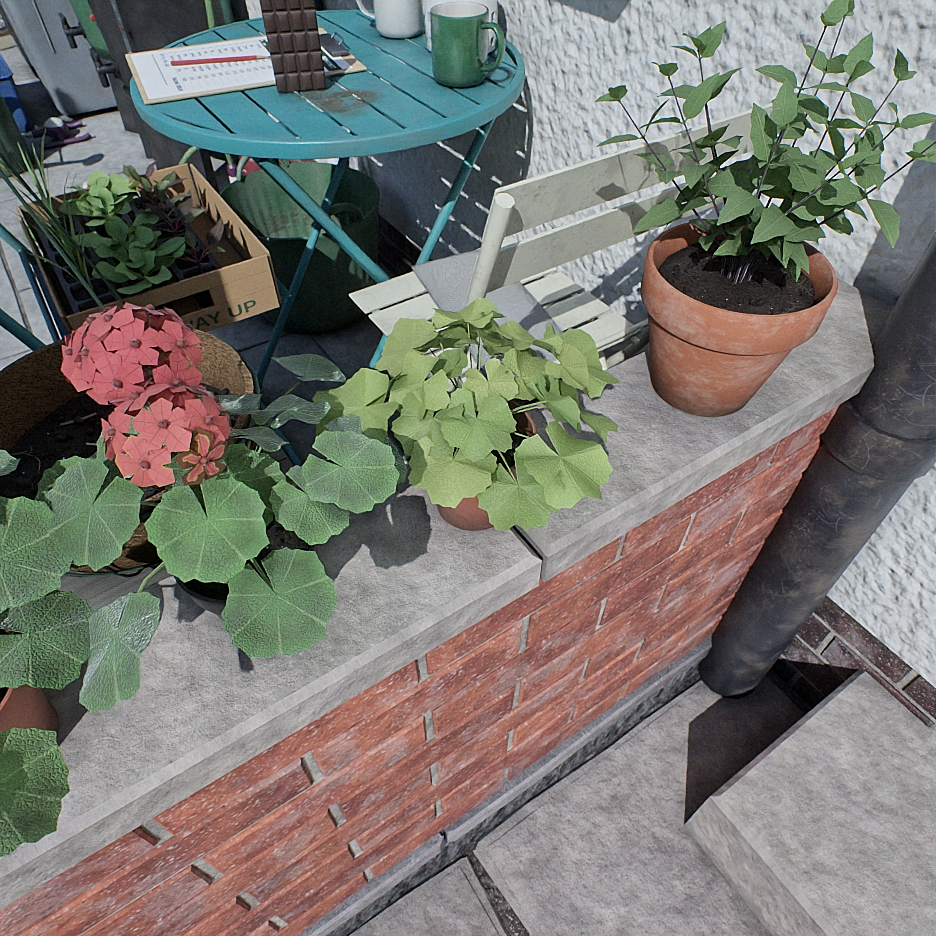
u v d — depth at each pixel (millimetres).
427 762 717
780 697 1186
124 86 2075
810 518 833
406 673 544
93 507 332
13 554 324
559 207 612
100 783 410
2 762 291
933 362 630
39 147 2512
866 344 703
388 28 1097
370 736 586
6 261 1982
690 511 687
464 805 927
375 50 1075
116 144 2531
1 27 3524
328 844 706
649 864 1011
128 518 329
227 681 454
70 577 710
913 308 628
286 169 1734
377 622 484
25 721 385
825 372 672
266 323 1764
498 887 995
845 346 700
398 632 479
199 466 291
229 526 321
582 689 894
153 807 428
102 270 916
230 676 456
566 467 423
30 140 2555
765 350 530
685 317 533
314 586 346
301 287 1585
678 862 1013
